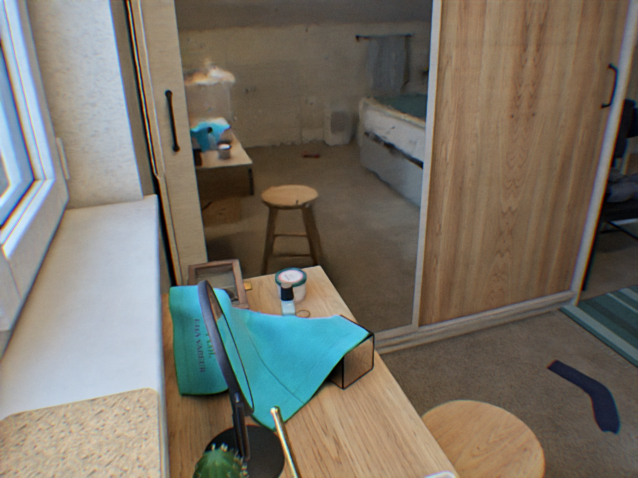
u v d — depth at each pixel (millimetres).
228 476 471
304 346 763
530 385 1801
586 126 1875
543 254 2093
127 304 630
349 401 758
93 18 824
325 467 646
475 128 1716
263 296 1045
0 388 484
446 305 2031
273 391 757
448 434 1068
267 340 794
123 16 1130
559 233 2072
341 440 688
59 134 884
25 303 635
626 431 1570
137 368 515
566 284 2227
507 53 1632
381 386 787
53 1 792
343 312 983
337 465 649
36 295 654
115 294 654
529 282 2138
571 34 1680
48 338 564
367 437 692
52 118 869
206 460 475
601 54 1756
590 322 2135
